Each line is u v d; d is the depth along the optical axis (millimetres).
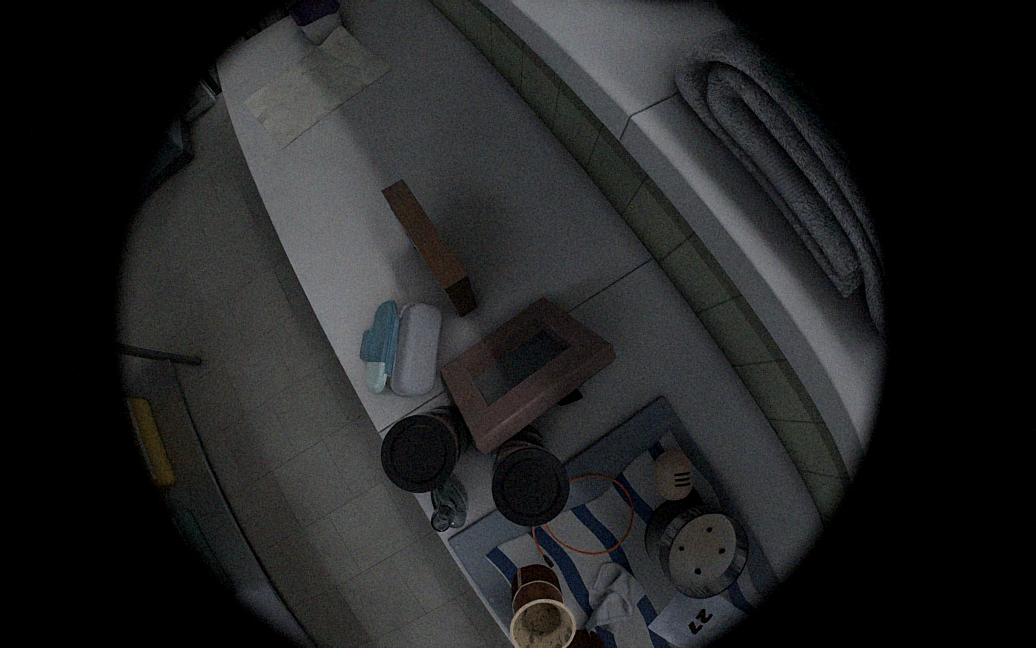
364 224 735
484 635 1319
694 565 518
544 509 415
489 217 737
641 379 664
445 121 790
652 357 673
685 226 582
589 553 583
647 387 661
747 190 190
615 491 609
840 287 171
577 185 752
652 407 641
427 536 1412
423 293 702
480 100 803
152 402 1309
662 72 209
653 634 550
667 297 698
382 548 1399
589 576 577
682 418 648
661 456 586
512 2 225
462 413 533
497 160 766
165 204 1765
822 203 165
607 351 512
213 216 1737
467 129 785
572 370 502
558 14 221
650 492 608
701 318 686
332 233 731
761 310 193
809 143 151
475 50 841
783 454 629
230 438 1492
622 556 584
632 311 693
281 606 1142
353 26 872
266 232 1711
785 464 625
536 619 520
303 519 1421
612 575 574
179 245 1704
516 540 592
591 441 641
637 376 665
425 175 759
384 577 1372
